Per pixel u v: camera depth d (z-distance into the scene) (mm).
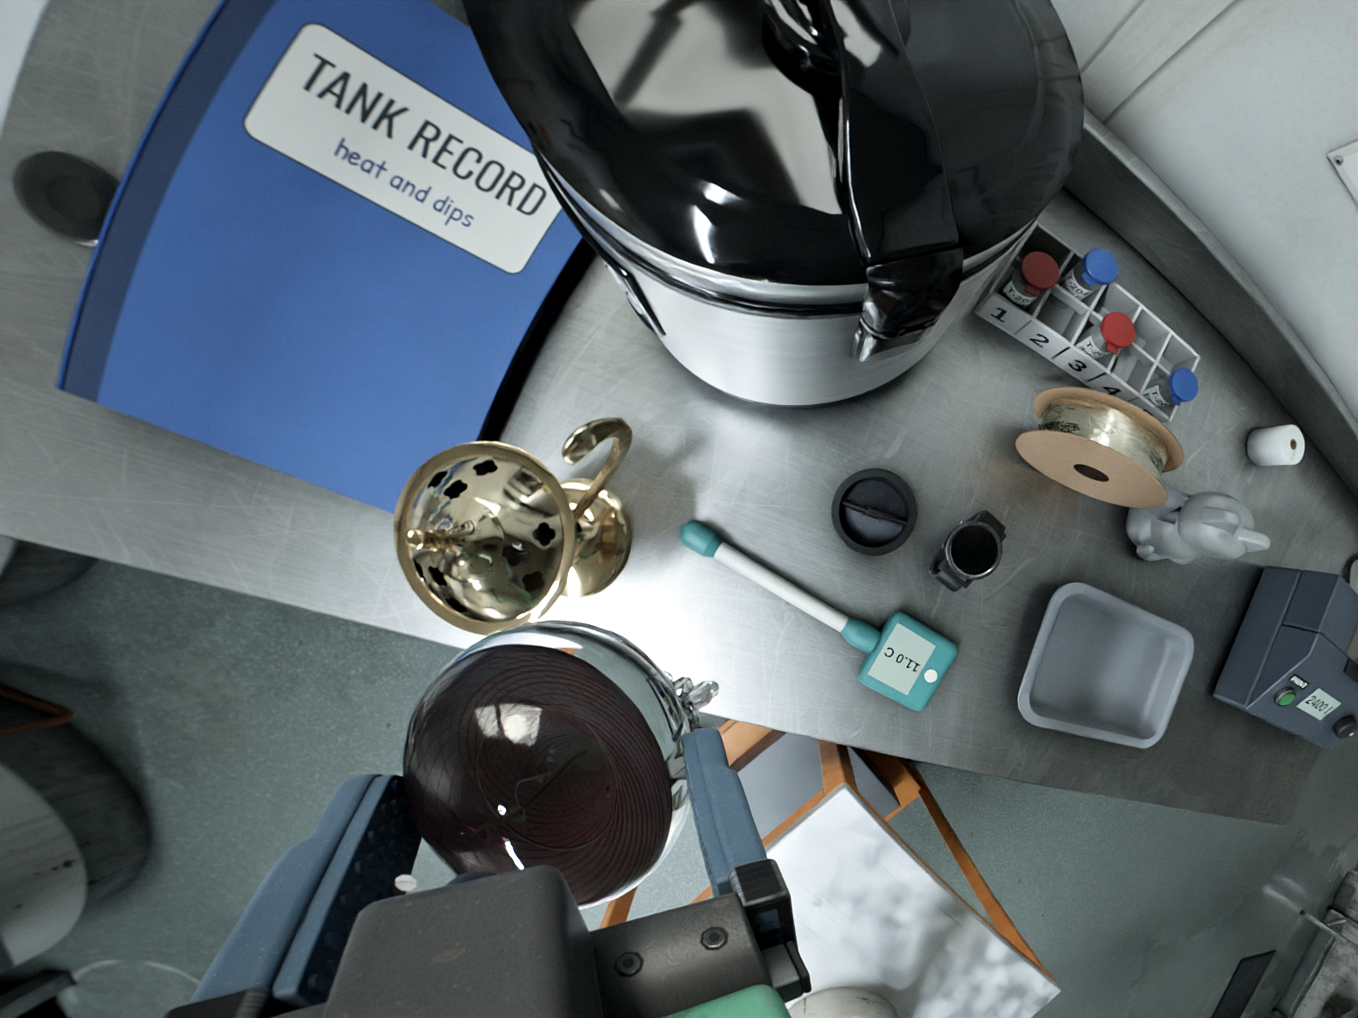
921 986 490
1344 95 177
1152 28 156
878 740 409
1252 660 630
